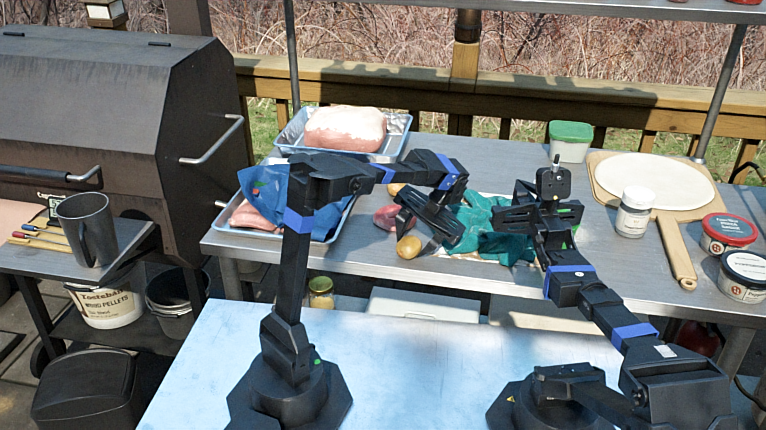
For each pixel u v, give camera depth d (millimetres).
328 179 821
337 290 2519
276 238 1275
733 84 6869
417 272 1203
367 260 1229
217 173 1740
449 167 1062
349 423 999
